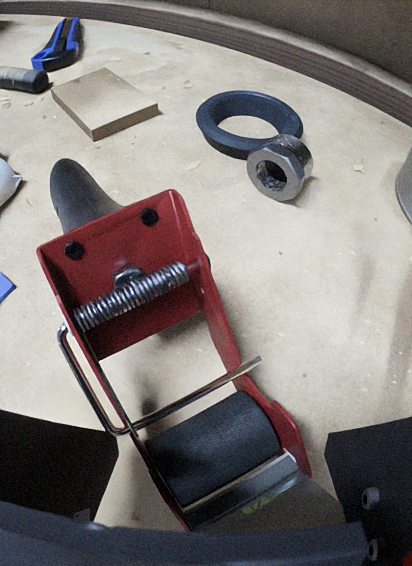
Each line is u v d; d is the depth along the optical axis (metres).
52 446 0.079
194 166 0.238
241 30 0.323
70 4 0.416
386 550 0.060
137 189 0.230
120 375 0.169
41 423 0.075
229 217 0.218
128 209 0.117
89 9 0.408
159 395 0.164
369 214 0.222
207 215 0.218
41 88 0.296
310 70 0.314
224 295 0.191
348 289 0.193
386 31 0.258
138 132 0.261
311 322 0.183
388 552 0.059
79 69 0.324
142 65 0.323
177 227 0.129
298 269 0.199
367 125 0.277
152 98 0.287
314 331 0.180
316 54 0.296
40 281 0.195
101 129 0.250
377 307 0.187
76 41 0.334
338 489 0.105
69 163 0.174
